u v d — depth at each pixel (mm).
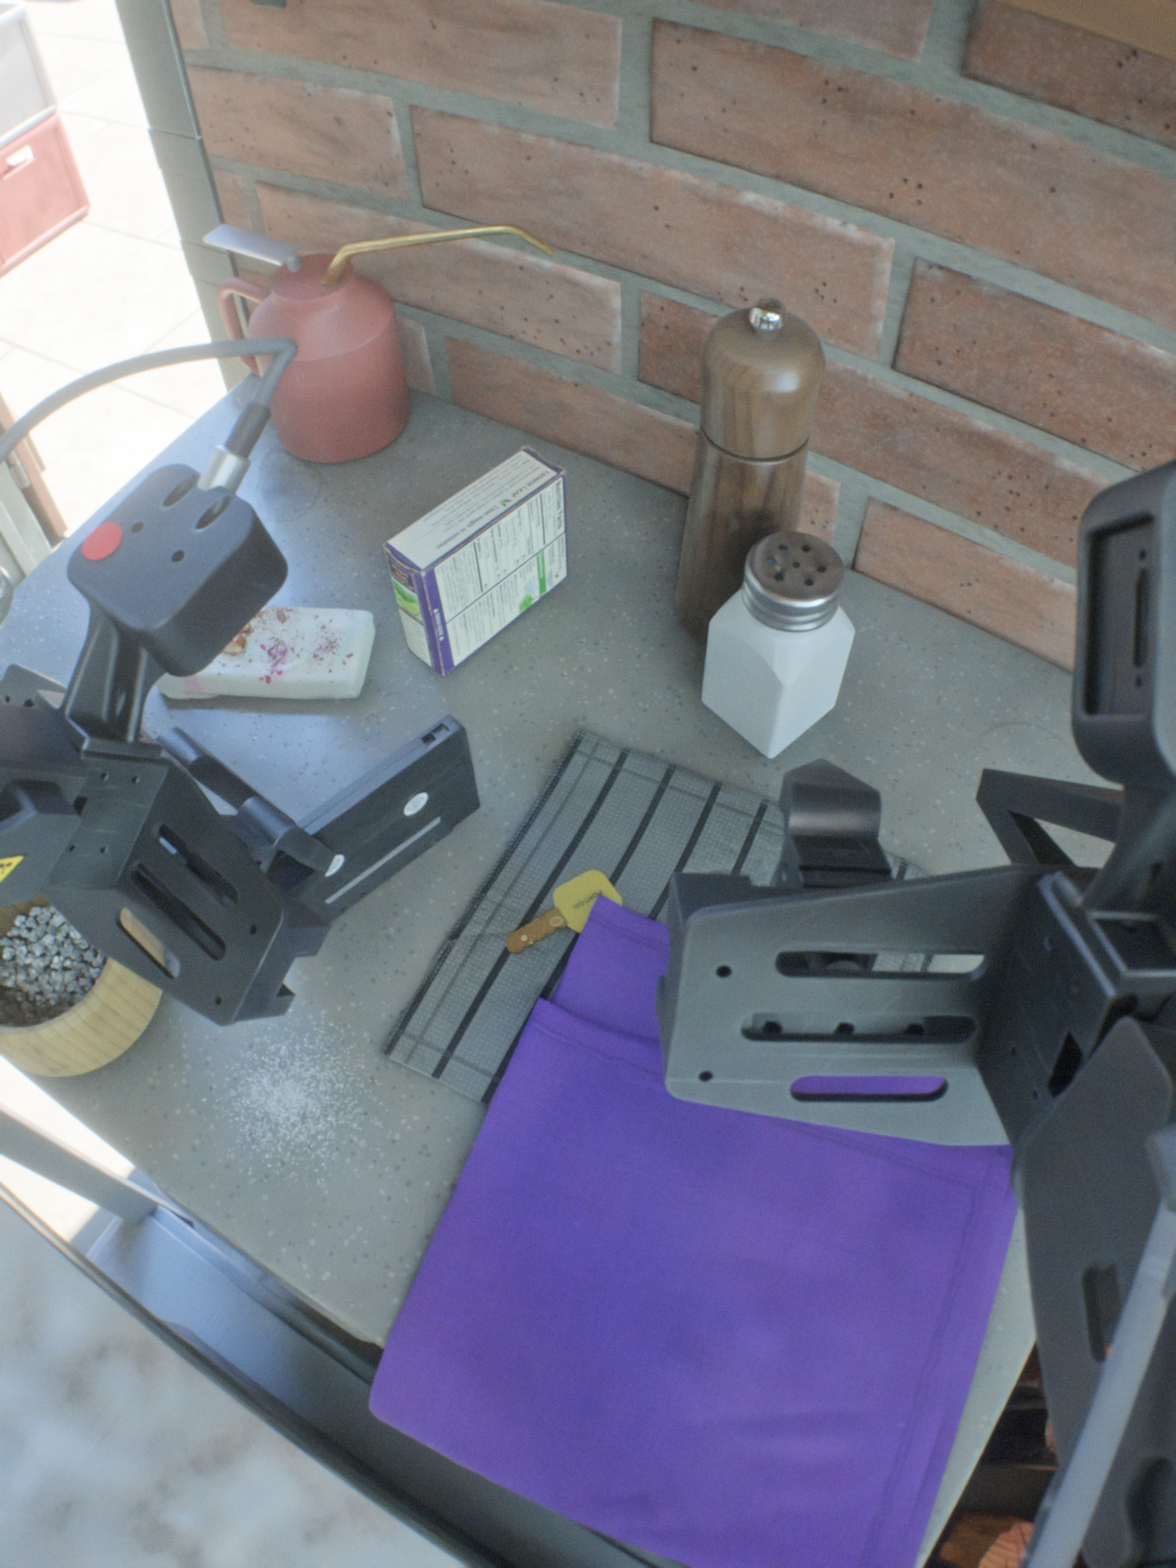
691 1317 388
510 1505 978
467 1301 391
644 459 599
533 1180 414
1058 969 184
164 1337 457
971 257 406
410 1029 446
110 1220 1255
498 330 576
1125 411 416
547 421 616
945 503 509
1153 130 324
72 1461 425
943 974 206
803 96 387
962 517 512
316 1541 413
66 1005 440
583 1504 356
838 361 482
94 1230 1248
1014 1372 378
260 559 300
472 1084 435
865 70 367
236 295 666
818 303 460
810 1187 409
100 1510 415
